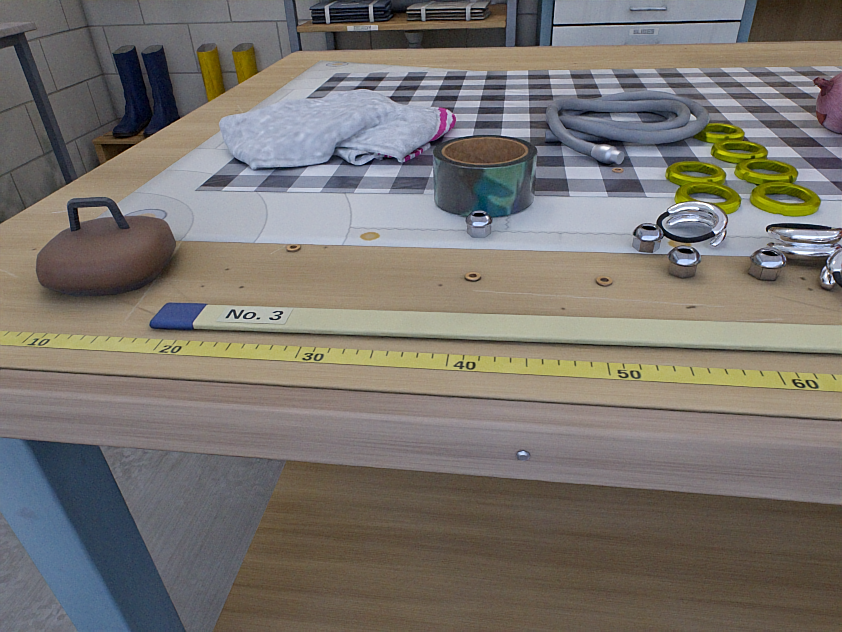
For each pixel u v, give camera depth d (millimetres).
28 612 1112
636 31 2156
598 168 660
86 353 408
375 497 1031
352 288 466
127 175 709
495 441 341
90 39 2997
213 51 2828
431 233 542
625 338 386
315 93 1014
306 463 1104
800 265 468
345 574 911
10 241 566
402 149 688
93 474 587
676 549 924
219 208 612
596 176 640
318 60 1275
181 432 375
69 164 2034
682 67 1074
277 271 495
